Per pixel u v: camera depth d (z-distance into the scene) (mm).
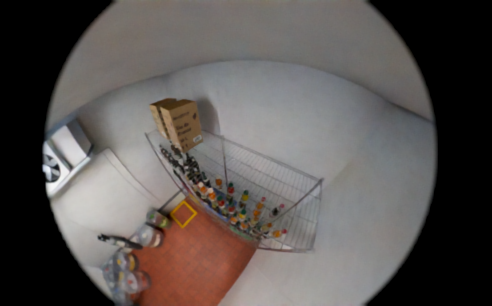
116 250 617
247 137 739
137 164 987
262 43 164
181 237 1423
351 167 371
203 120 908
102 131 512
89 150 363
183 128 599
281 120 534
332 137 414
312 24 53
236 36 133
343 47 69
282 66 371
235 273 1052
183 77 730
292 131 532
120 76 205
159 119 669
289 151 610
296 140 546
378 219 117
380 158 191
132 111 747
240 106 625
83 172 361
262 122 607
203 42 155
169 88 935
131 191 958
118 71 144
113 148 665
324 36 67
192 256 1197
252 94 537
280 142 613
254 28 97
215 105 729
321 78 310
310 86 358
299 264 329
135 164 960
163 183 1457
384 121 185
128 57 100
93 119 395
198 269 1038
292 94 425
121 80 281
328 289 98
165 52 164
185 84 767
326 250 249
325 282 130
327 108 364
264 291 339
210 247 1373
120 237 747
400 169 96
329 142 436
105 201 604
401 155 99
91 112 357
